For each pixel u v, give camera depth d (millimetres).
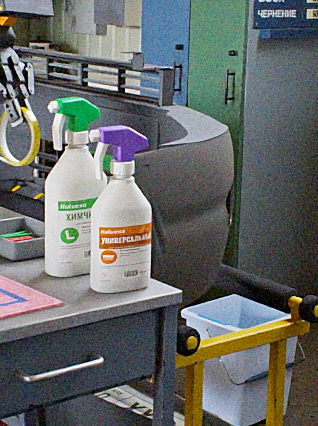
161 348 1580
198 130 2057
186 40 3980
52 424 2271
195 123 2155
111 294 1541
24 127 2931
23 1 1545
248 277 2196
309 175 4080
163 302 1549
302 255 4143
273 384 2090
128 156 1525
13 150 2983
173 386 1602
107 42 5205
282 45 3853
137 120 2517
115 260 1533
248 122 3819
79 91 2577
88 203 1613
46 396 1457
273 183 3962
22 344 1415
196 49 3940
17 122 1571
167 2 4045
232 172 2081
